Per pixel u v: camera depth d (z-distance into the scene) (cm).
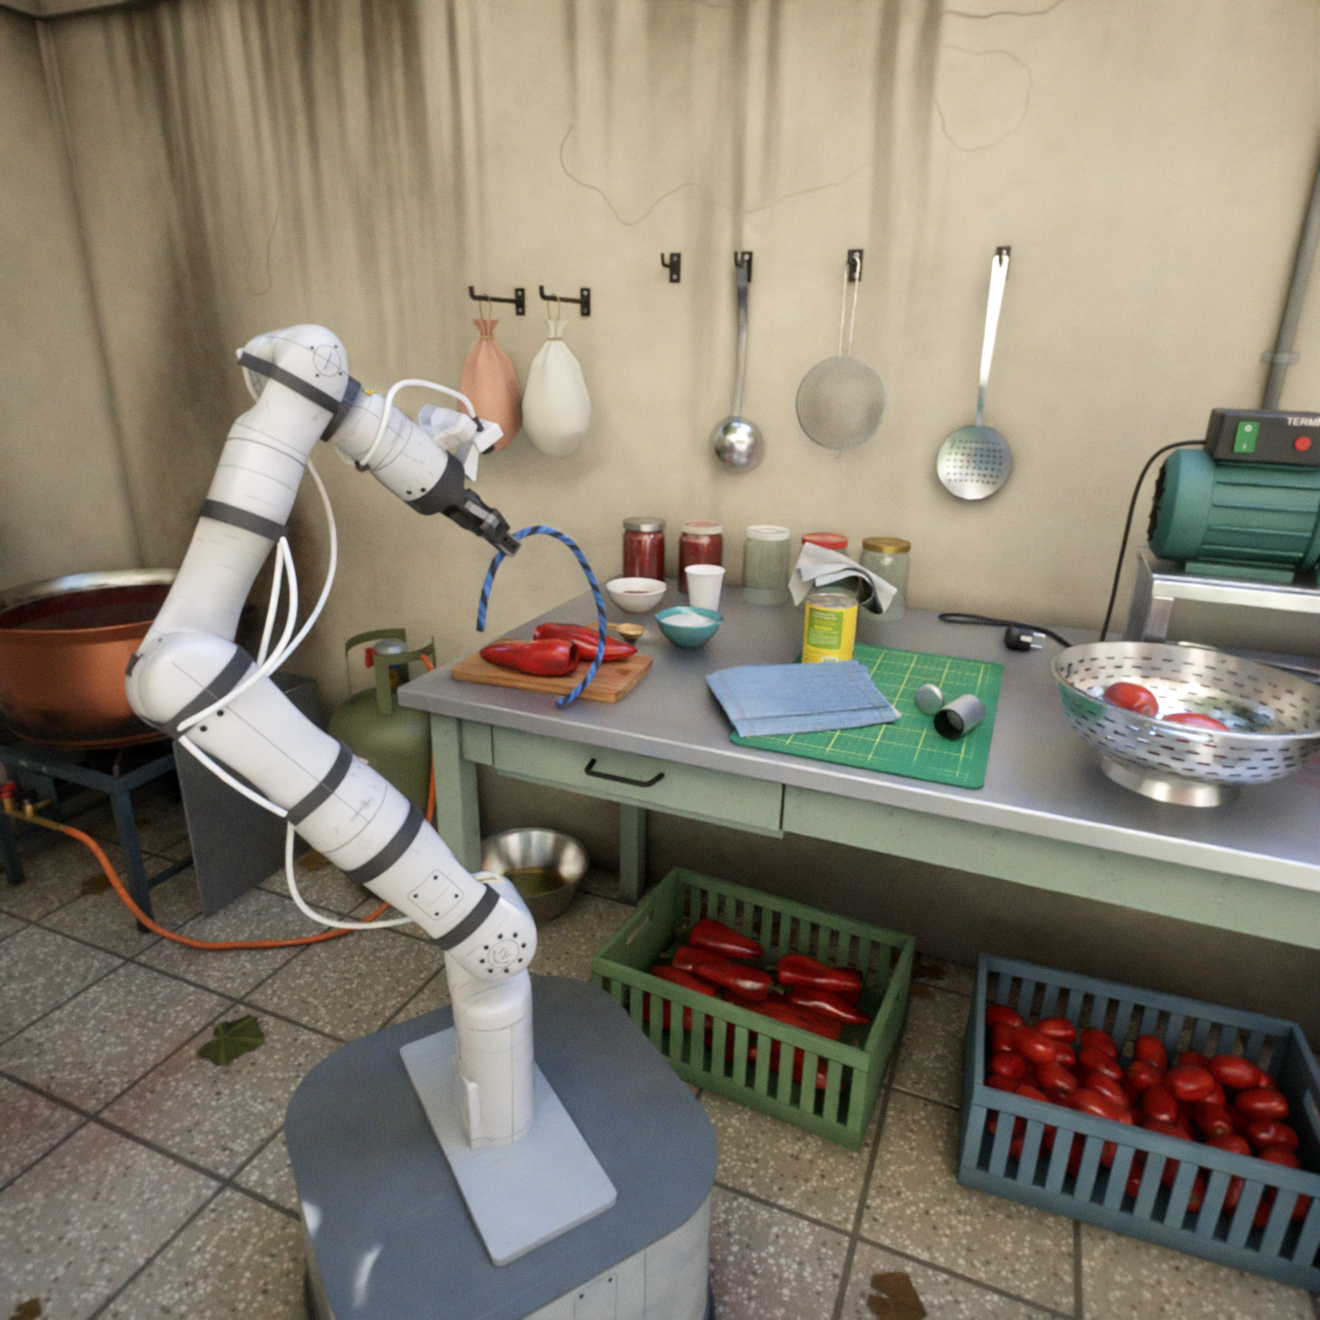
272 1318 117.0
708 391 171.6
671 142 160.5
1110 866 96.8
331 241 194.2
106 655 178.4
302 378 80.6
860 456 164.2
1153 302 139.6
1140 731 91.0
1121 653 112.3
